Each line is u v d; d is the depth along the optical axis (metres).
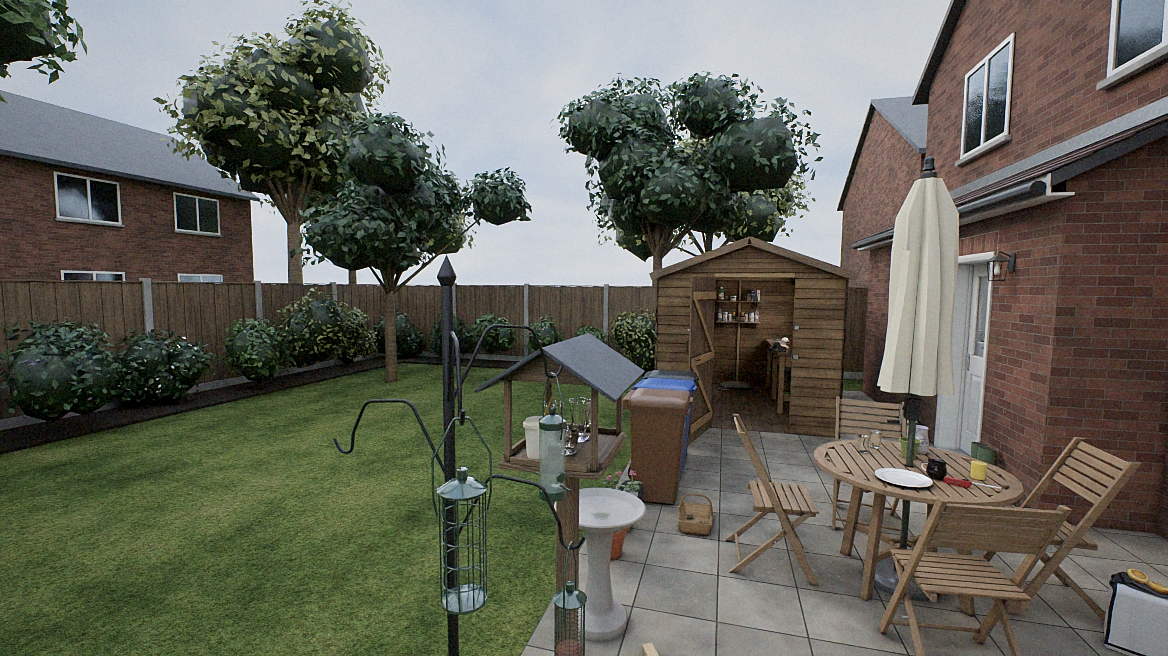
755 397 8.122
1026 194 3.603
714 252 6.075
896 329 2.807
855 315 9.756
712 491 4.334
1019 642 2.452
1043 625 2.576
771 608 2.734
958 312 5.396
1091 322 3.572
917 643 2.212
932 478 2.730
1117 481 2.476
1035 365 3.849
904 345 2.790
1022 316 4.042
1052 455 3.705
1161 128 3.292
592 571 2.547
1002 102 5.799
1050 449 3.705
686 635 2.517
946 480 2.661
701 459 5.153
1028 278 3.975
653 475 4.031
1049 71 4.951
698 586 2.938
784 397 7.017
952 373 2.757
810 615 2.674
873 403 3.876
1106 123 4.164
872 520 2.805
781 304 8.858
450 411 1.100
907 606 2.311
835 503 3.692
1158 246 3.426
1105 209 3.494
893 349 2.808
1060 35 4.787
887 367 2.837
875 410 3.852
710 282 5.961
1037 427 3.796
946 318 2.734
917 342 2.753
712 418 6.780
